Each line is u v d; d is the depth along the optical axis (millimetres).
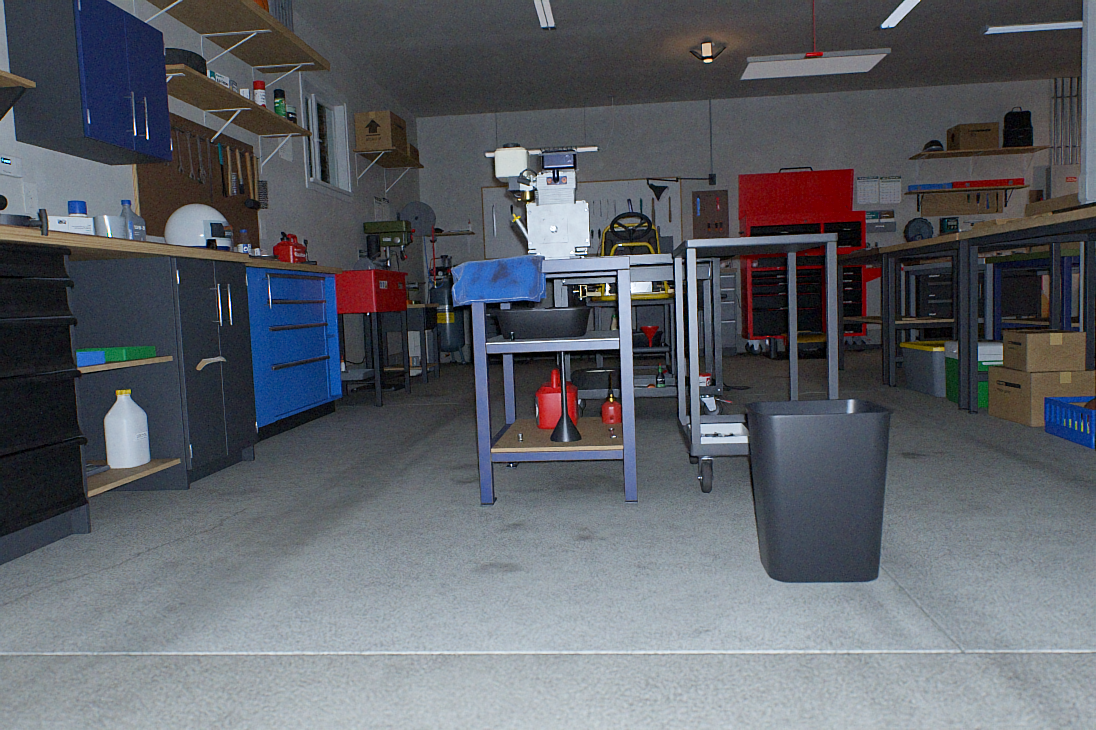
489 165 8970
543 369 7740
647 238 5864
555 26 6030
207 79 3793
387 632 1634
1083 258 4100
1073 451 3089
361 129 6816
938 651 1454
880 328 8758
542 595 1804
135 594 1918
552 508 2555
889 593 1733
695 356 2550
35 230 2243
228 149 4472
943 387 4716
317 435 4235
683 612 1675
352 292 5279
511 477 3031
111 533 2470
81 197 3335
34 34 2939
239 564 2115
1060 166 8352
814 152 8669
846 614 1631
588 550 2114
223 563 2129
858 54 7107
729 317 8459
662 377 4584
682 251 2697
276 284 4260
